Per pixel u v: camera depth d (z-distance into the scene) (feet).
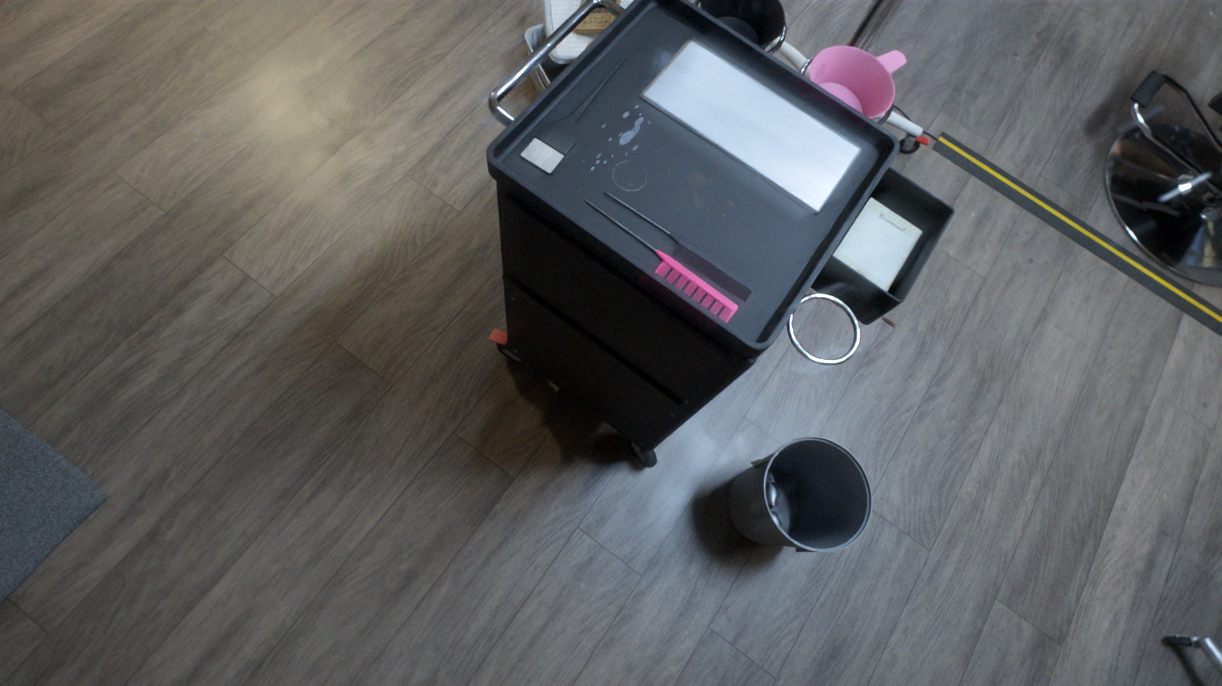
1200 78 7.280
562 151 2.630
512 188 2.556
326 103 5.709
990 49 7.005
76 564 4.278
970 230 6.150
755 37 3.293
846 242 2.936
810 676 4.630
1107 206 6.469
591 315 3.006
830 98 2.836
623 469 4.957
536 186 2.585
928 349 5.655
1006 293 5.960
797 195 2.720
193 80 5.615
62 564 4.268
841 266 2.741
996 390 5.605
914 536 5.075
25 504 4.344
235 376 4.818
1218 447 5.699
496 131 5.838
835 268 2.775
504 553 4.644
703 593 4.727
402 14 6.144
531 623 4.512
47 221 5.030
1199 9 7.684
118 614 4.214
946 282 5.915
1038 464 5.420
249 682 4.181
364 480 4.688
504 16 6.295
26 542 4.270
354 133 5.643
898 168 6.290
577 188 2.606
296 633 4.308
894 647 4.772
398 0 6.194
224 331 4.920
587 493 4.861
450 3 6.263
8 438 4.466
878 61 3.107
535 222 2.581
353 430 4.796
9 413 4.534
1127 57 7.242
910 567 4.988
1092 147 6.713
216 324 4.930
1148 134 6.087
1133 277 6.200
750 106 2.847
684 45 2.922
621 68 2.842
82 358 4.721
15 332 4.722
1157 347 5.974
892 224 3.003
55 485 4.405
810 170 2.772
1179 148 6.746
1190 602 5.184
